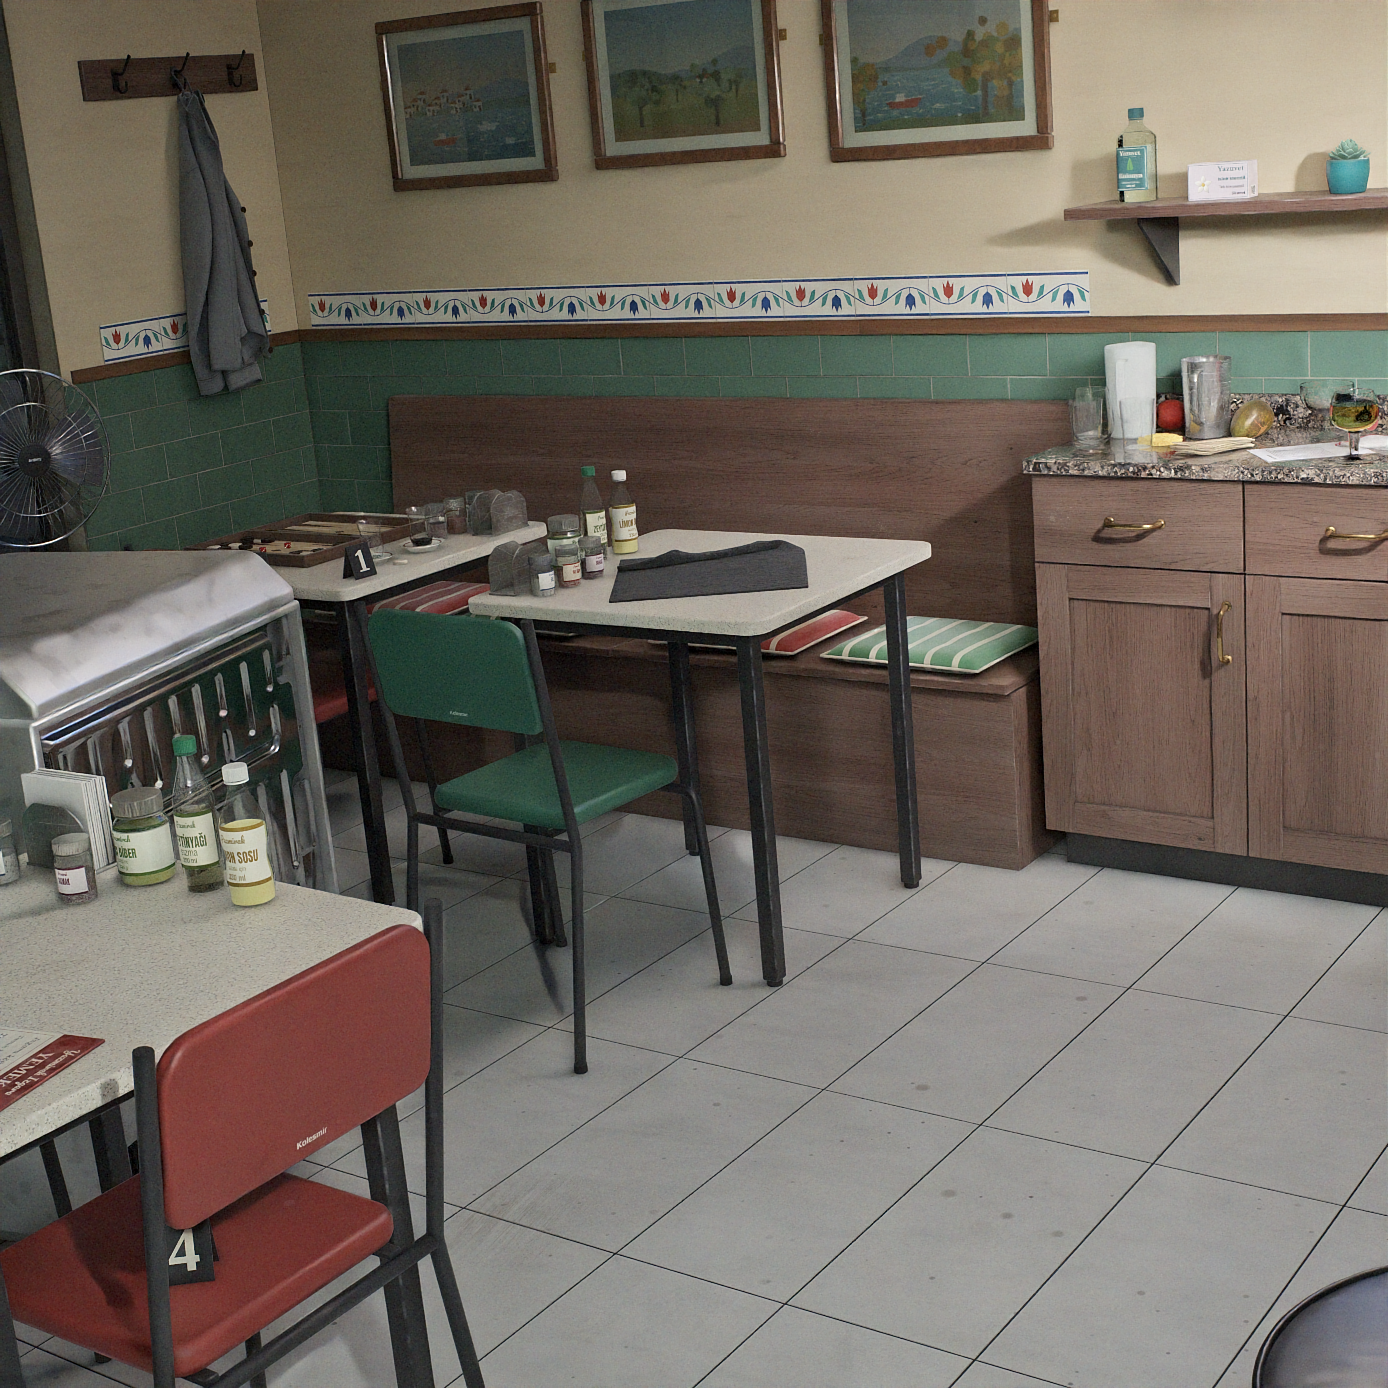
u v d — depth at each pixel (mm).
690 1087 3669
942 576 4903
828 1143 3429
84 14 5308
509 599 4134
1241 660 4151
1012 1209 3178
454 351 5699
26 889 2706
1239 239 4385
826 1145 3423
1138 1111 3445
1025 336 4724
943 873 4573
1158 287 4515
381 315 5809
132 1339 2178
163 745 3297
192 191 5514
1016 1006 3879
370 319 5836
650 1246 3162
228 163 5743
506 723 3668
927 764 4605
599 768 3964
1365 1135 3303
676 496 5303
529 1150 3491
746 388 5191
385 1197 2563
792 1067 3712
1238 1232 3059
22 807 3031
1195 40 4325
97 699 3126
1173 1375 2735
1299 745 4137
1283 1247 3009
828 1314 2944
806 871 4653
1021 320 4710
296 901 2581
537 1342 2935
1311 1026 3693
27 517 4932
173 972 2389
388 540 4811
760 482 5150
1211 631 4171
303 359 6033
